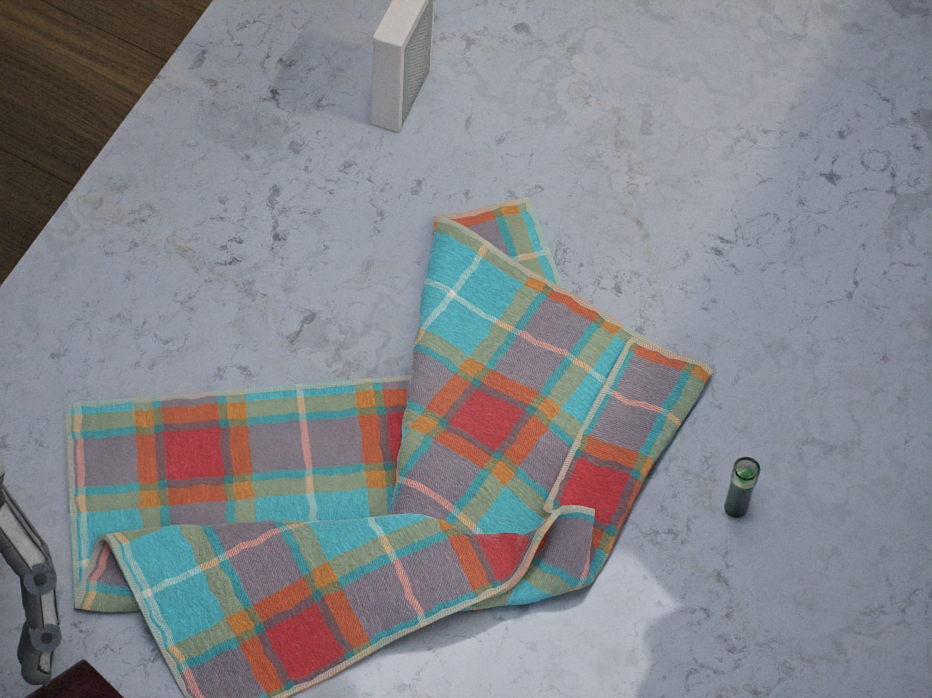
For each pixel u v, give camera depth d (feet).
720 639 4.741
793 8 5.596
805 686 4.696
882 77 5.499
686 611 4.770
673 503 4.897
